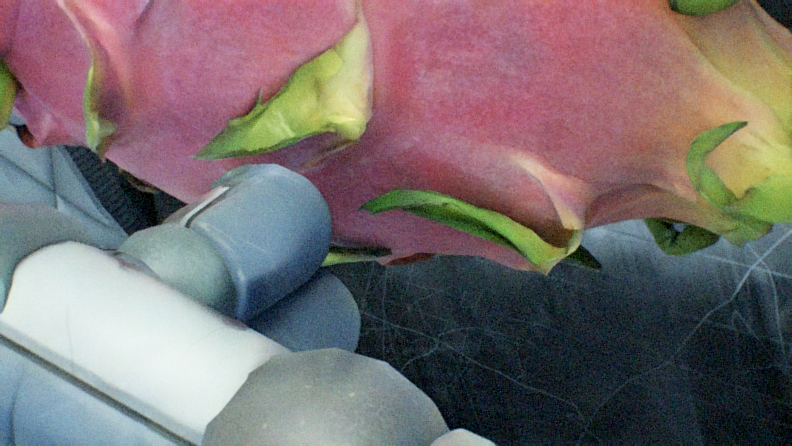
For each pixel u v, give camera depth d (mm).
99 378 143
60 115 243
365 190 236
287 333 209
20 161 428
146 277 151
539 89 228
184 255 189
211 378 141
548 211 238
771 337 290
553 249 241
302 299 212
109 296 146
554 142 232
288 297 212
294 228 198
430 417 142
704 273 295
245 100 229
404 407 140
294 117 225
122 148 245
